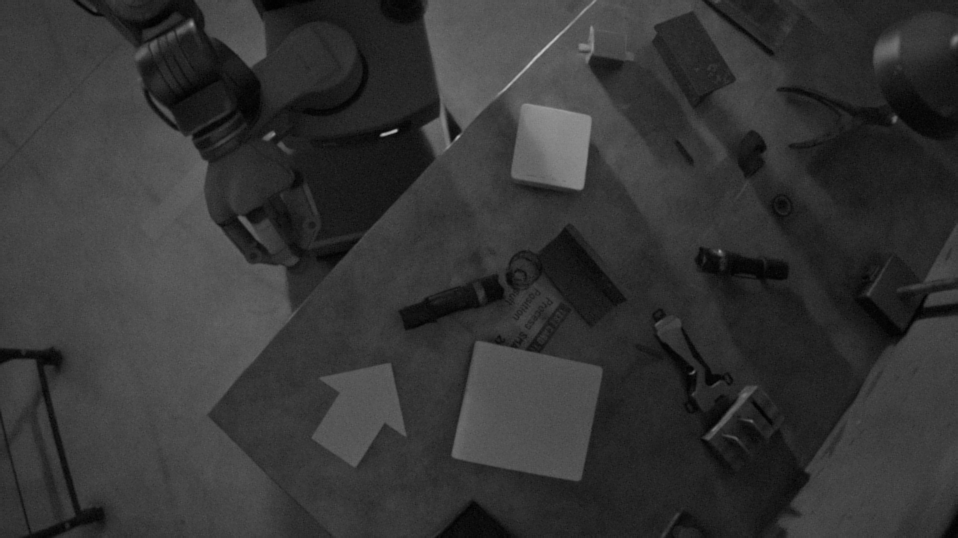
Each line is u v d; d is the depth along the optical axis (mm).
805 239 819
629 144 821
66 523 1318
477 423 725
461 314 772
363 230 1435
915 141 859
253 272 1652
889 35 483
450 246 785
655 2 860
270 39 1013
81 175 1658
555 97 825
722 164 827
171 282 1632
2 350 1299
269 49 1010
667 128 829
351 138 1020
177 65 509
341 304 765
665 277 797
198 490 1552
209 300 1632
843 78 865
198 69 521
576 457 733
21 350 1370
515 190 801
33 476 1517
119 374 1582
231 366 1610
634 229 804
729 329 793
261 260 651
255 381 743
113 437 1554
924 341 724
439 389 757
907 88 464
